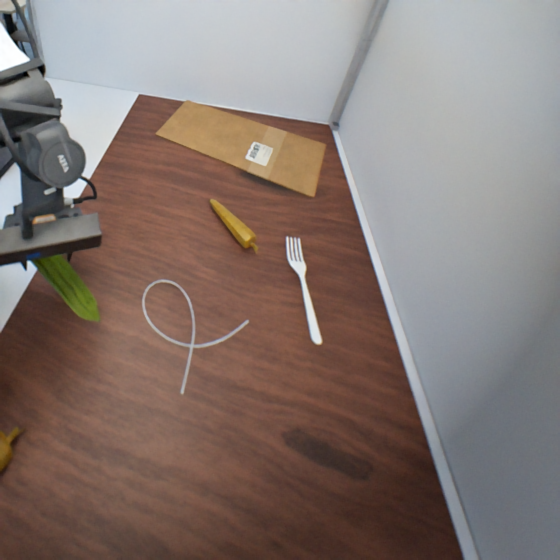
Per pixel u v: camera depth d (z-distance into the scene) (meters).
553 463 0.275
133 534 0.338
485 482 0.330
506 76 0.383
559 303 0.290
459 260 0.409
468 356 0.374
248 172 0.767
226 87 0.978
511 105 0.371
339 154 0.813
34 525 0.344
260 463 0.378
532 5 0.365
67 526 0.343
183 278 0.561
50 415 0.417
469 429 0.358
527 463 0.295
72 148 0.370
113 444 0.394
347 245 0.606
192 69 0.984
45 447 0.393
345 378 0.442
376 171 0.650
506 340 0.332
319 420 0.408
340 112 0.883
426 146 0.508
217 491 0.361
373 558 0.323
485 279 0.368
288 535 0.336
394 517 0.344
